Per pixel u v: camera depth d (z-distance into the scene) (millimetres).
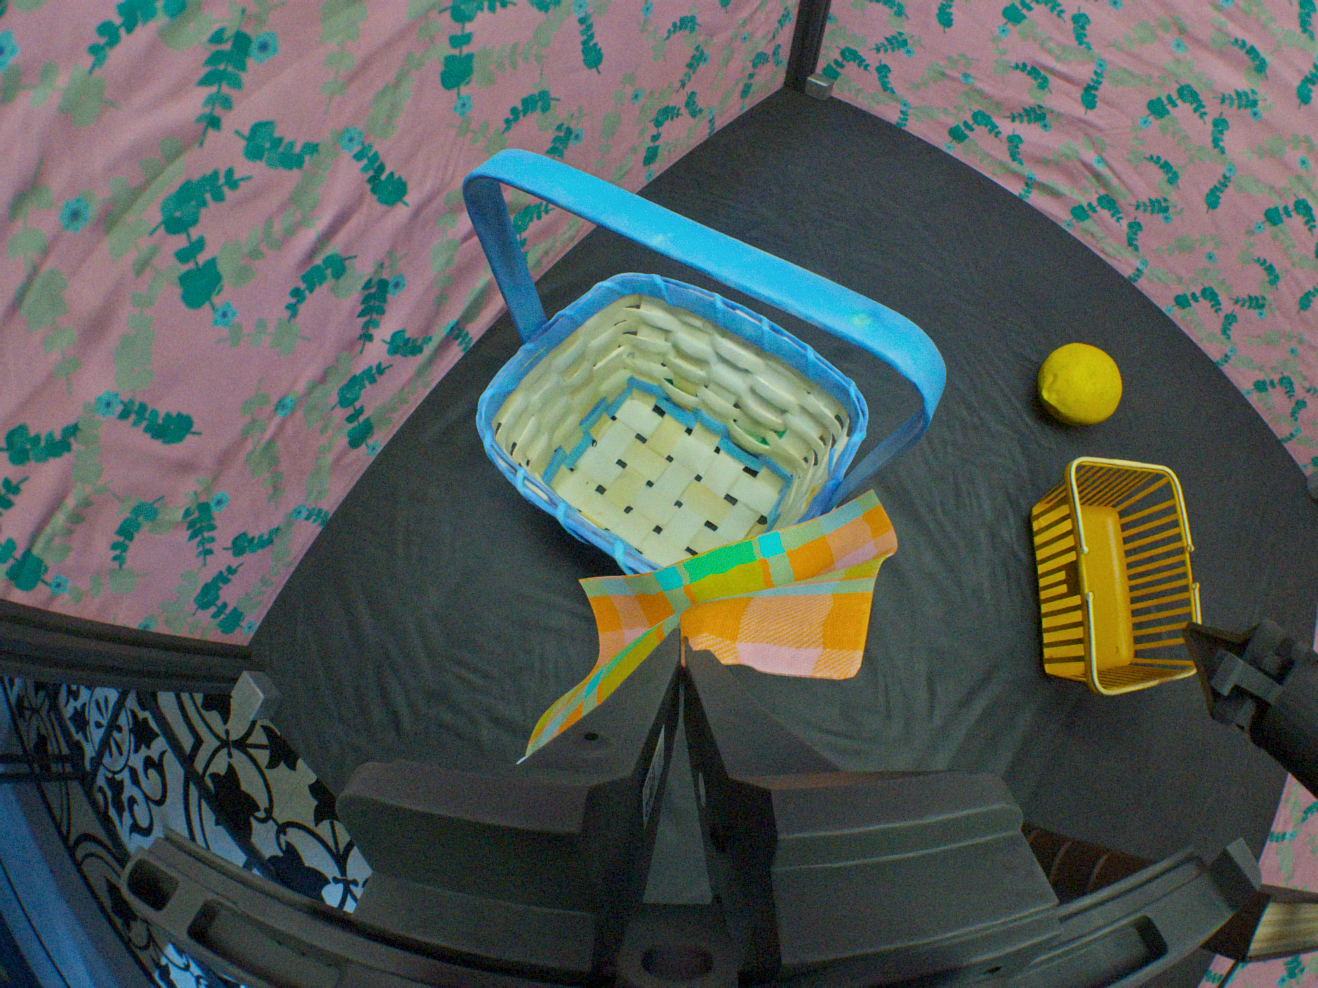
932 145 537
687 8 324
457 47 206
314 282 234
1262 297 347
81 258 100
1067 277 477
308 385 272
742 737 75
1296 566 376
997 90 419
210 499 235
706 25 359
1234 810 284
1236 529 387
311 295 237
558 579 351
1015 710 329
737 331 299
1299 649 129
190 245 150
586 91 317
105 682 162
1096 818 297
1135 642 347
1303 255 267
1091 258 495
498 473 373
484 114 260
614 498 366
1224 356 445
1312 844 196
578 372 325
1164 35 231
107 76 65
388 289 290
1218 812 286
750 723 79
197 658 243
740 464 373
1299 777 105
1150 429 418
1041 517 376
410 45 182
